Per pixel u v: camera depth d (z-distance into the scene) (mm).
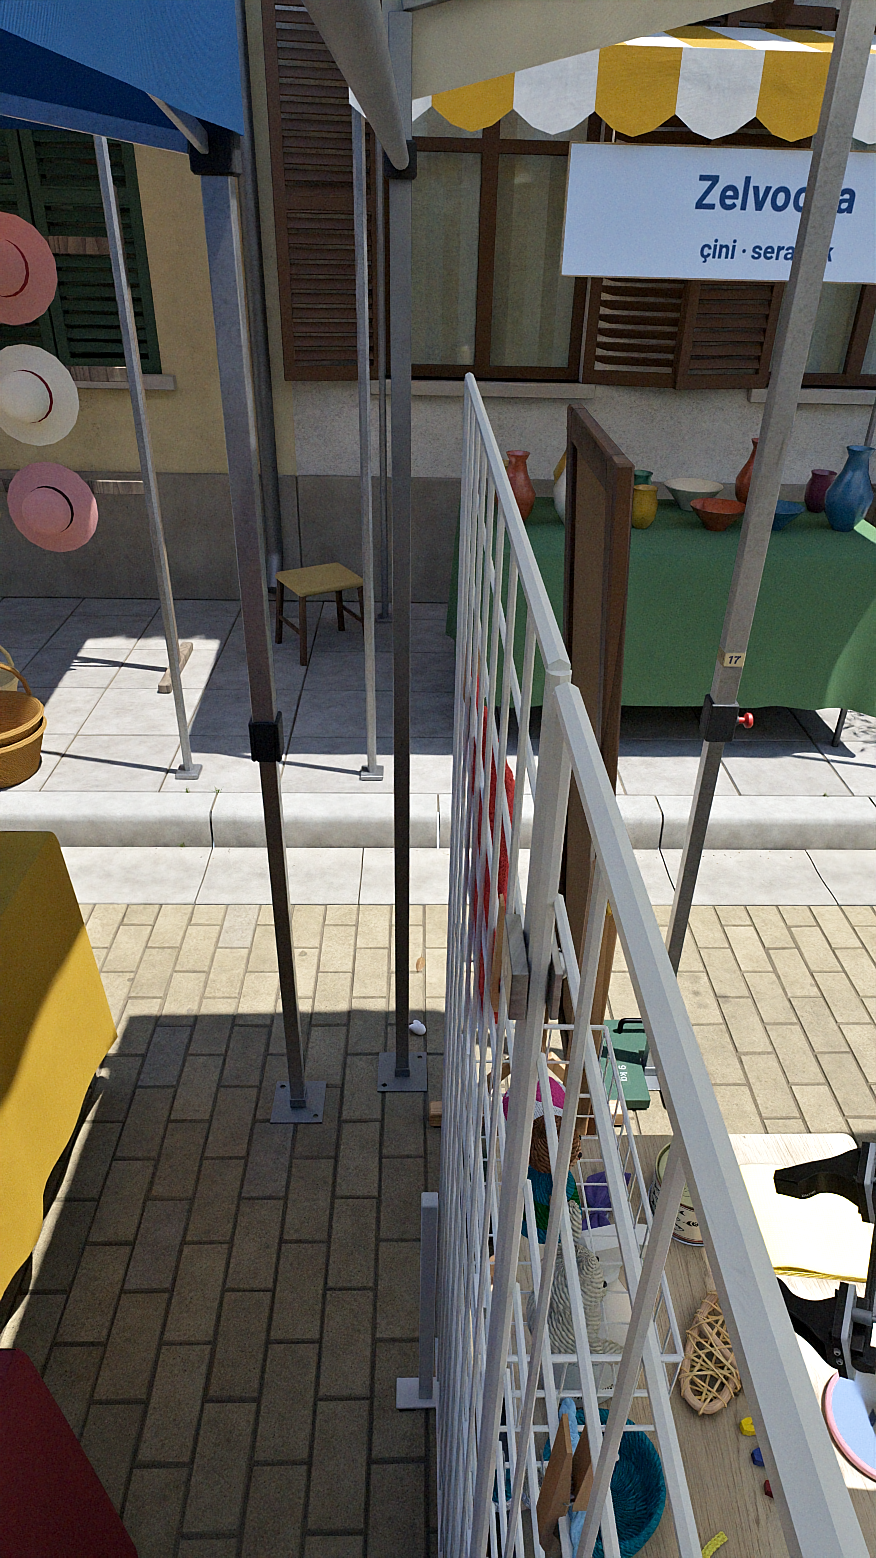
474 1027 669
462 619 898
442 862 3059
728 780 3314
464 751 808
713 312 4016
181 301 4028
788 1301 672
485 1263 564
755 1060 2366
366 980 2578
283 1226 1954
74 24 630
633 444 4390
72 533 3590
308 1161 2084
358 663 4093
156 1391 1672
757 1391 108
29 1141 1719
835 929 2813
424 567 4638
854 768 3407
